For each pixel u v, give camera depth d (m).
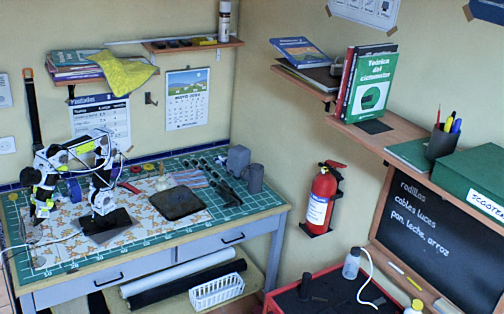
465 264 1.485
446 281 1.565
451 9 1.366
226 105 2.674
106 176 1.872
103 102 2.257
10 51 1.929
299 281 1.776
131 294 2.430
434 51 1.443
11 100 2.000
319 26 1.890
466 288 1.499
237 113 2.646
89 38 2.077
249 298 2.842
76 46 2.063
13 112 2.052
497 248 1.376
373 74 1.458
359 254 1.767
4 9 1.845
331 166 1.874
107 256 1.855
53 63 1.889
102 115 2.286
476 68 1.333
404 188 1.648
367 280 1.778
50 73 1.926
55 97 2.120
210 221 2.112
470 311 1.503
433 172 1.213
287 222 2.399
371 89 1.487
